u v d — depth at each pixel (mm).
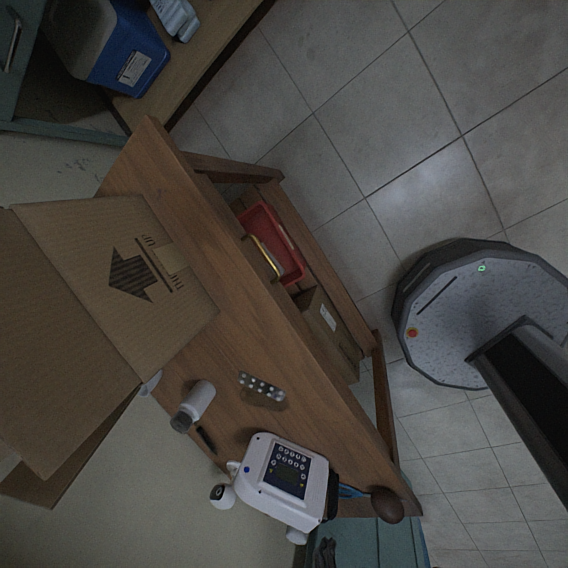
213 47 778
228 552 605
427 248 979
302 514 412
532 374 616
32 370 182
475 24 671
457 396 1198
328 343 858
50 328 211
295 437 524
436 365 900
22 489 241
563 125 696
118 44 671
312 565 680
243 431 573
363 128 883
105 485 479
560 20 609
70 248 264
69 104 851
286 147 994
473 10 659
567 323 700
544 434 515
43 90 781
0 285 190
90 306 259
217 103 1001
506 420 1164
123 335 277
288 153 1001
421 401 1277
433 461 1423
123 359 265
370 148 903
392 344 1199
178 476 605
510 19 642
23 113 686
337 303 1035
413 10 702
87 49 636
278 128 973
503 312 752
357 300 1167
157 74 856
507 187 810
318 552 401
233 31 742
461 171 838
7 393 161
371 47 774
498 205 840
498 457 1267
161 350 311
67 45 646
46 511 394
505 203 830
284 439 531
